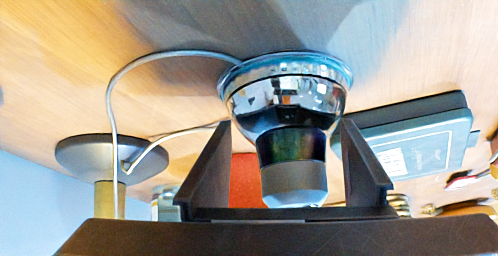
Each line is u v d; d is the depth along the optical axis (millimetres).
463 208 523
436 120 193
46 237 270
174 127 222
